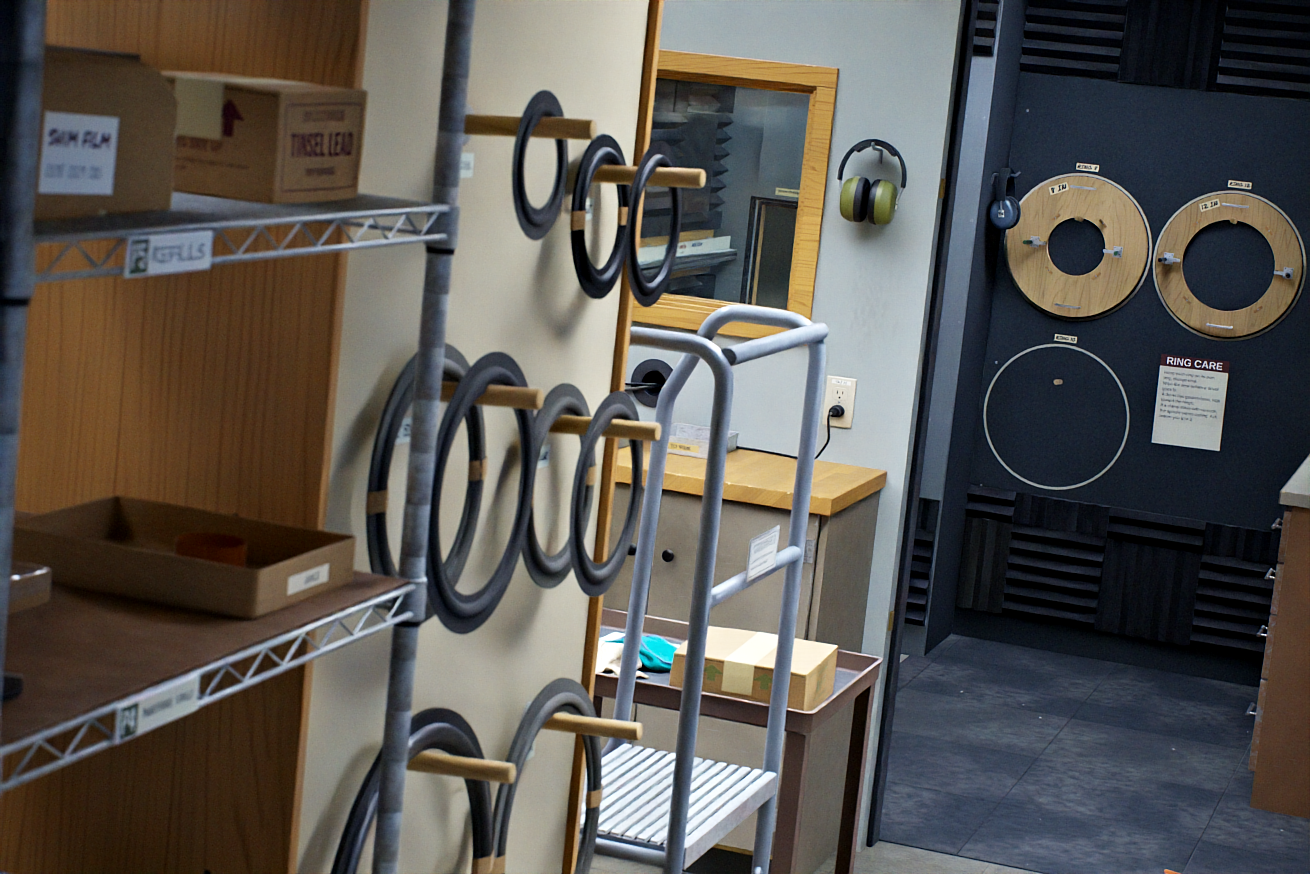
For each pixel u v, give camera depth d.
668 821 3.510
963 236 7.959
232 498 2.615
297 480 2.589
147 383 2.633
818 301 6.004
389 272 2.689
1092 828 6.489
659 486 3.941
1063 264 8.255
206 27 2.567
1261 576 8.140
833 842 6.068
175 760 2.670
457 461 2.934
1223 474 8.163
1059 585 8.335
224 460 2.614
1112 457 8.271
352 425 2.658
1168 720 7.658
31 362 2.675
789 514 5.597
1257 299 8.070
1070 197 8.203
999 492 8.380
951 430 8.058
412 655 2.528
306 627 2.297
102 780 2.702
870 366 5.980
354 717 2.769
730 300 8.226
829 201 5.969
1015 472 8.379
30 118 1.767
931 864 6.080
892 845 6.195
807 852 5.841
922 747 7.080
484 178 2.889
